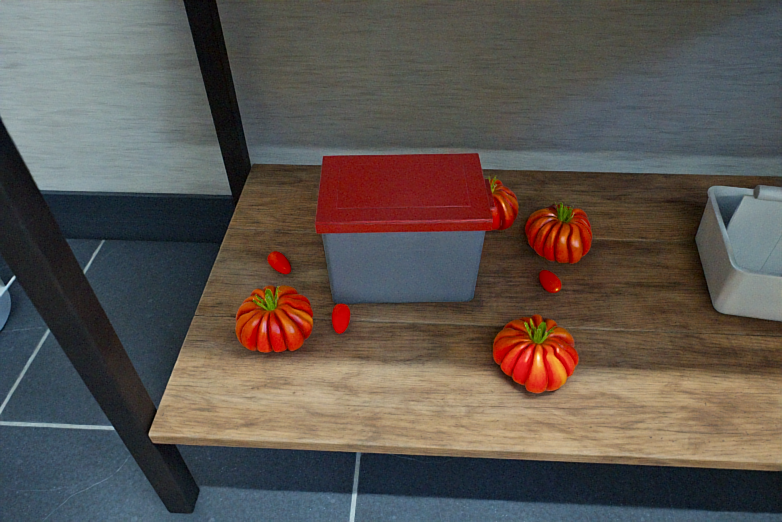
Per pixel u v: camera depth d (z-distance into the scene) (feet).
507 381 2.305
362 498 2.704
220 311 2.576
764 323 2.508
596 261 2.788
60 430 2.964
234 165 3.261
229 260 2.808
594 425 2.165
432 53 3.001
